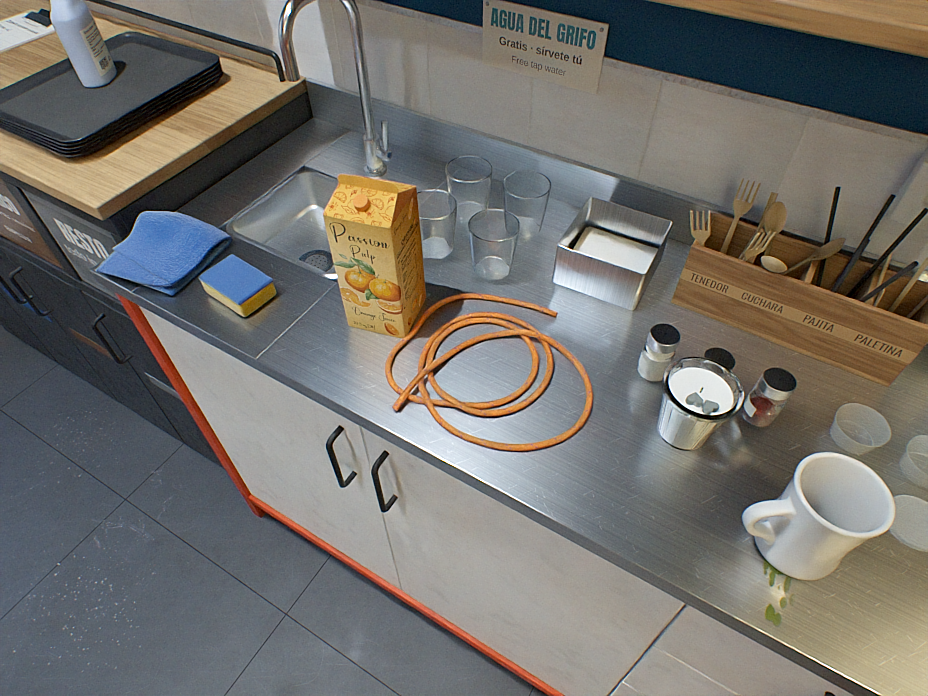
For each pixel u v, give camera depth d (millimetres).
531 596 968
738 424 767
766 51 761
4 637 1470
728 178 896
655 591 728
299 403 937
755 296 820
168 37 1331
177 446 1814
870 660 590
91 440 1829
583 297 915
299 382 815
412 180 1114
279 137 1210
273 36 1187
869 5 524
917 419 770
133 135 1070
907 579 640
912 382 808
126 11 1301
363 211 723
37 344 1975
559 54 899
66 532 1642
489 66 981
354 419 798
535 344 855
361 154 1171
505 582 989
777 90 784
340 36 1100
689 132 881
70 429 1855
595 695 1148
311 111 1259
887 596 629
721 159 883
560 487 712
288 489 1330
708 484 713
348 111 1196
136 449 1808
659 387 805
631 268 921
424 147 1154
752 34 757
